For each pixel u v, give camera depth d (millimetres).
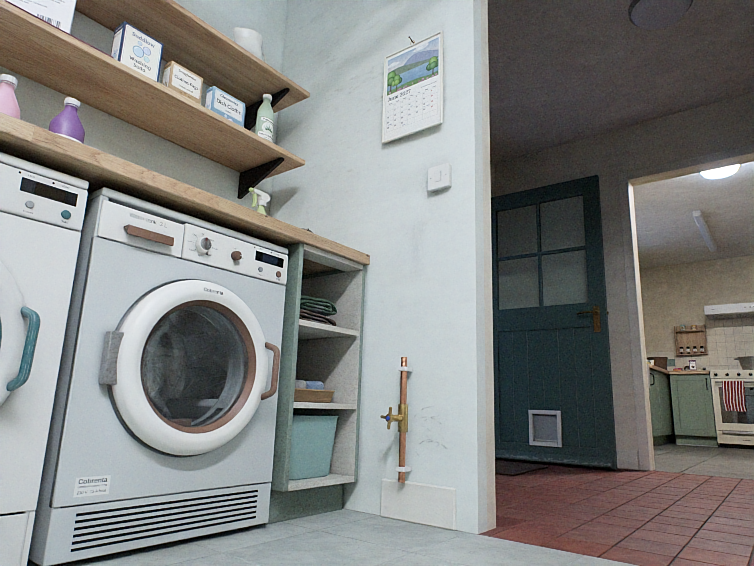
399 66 2059
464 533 1534
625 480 2874
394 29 2151
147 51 1767
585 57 3163
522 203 4050
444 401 1680
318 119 2340
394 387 1809
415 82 1991
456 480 1603
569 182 3863
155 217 1336
